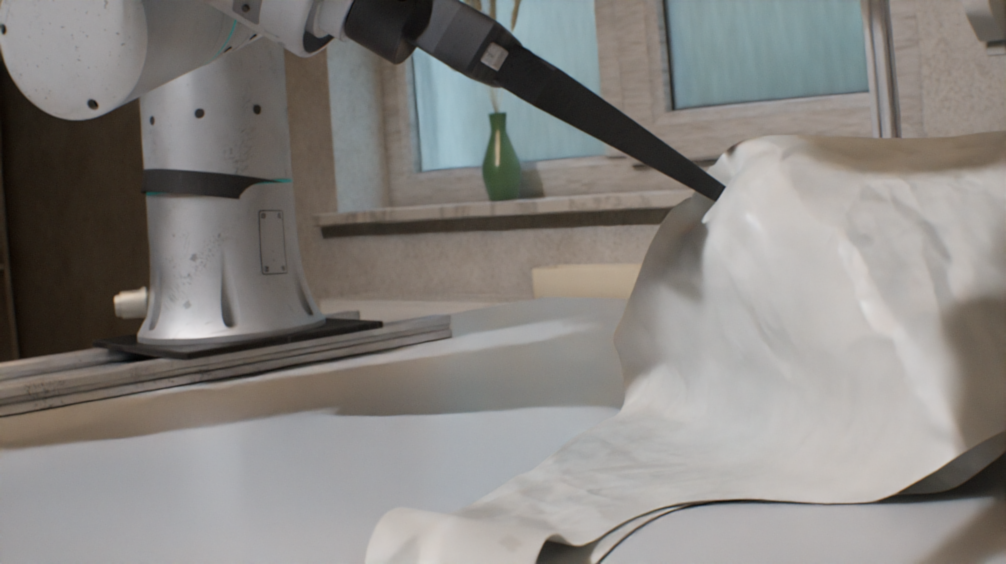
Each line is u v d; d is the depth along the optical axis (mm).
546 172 2055
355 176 2293
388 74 2317
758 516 425
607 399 689
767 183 531
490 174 1984
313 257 2336
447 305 1878
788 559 372
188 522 472
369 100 2316
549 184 2054
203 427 686
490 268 1992
